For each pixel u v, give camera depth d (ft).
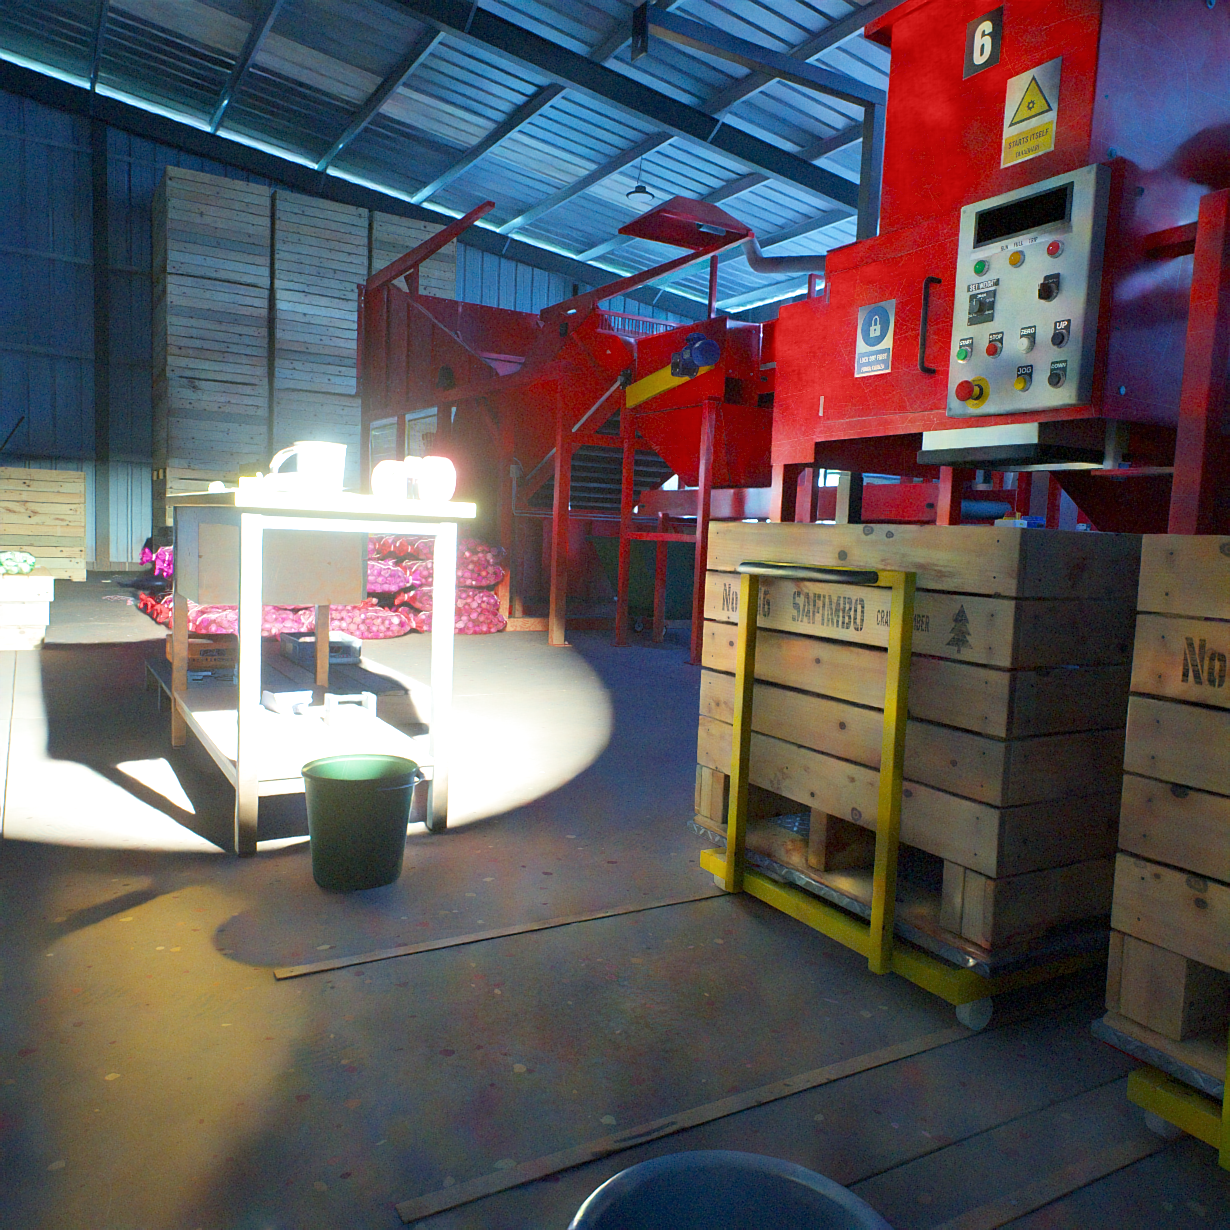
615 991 6.003
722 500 22.391
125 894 7.211
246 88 41.315
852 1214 2.839
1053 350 5.841
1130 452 7.903
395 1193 4.135
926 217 7.090
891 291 7.058
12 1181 4.135
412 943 6.562
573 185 45.868
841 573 5.837
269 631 21.692
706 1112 4.769
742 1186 3.017
